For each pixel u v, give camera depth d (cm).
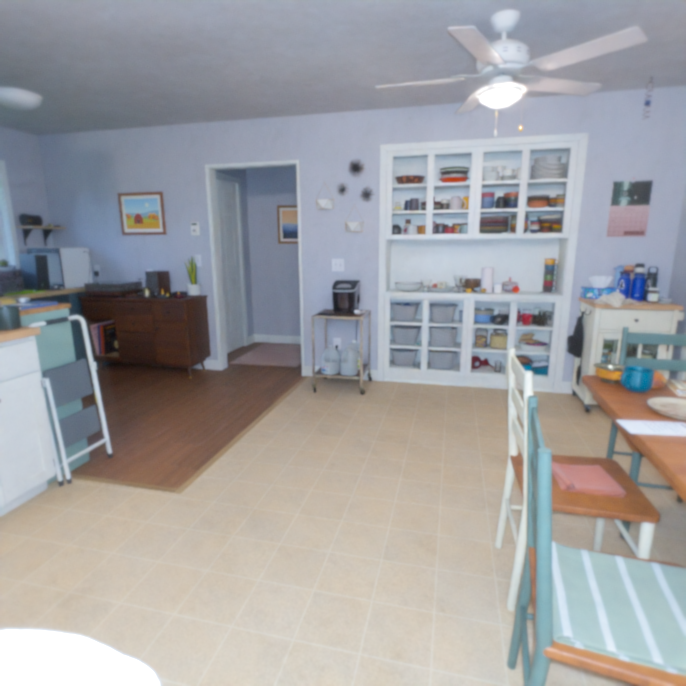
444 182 395.1
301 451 289.8
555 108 355.4
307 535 206.3
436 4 217.4
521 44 222.1
